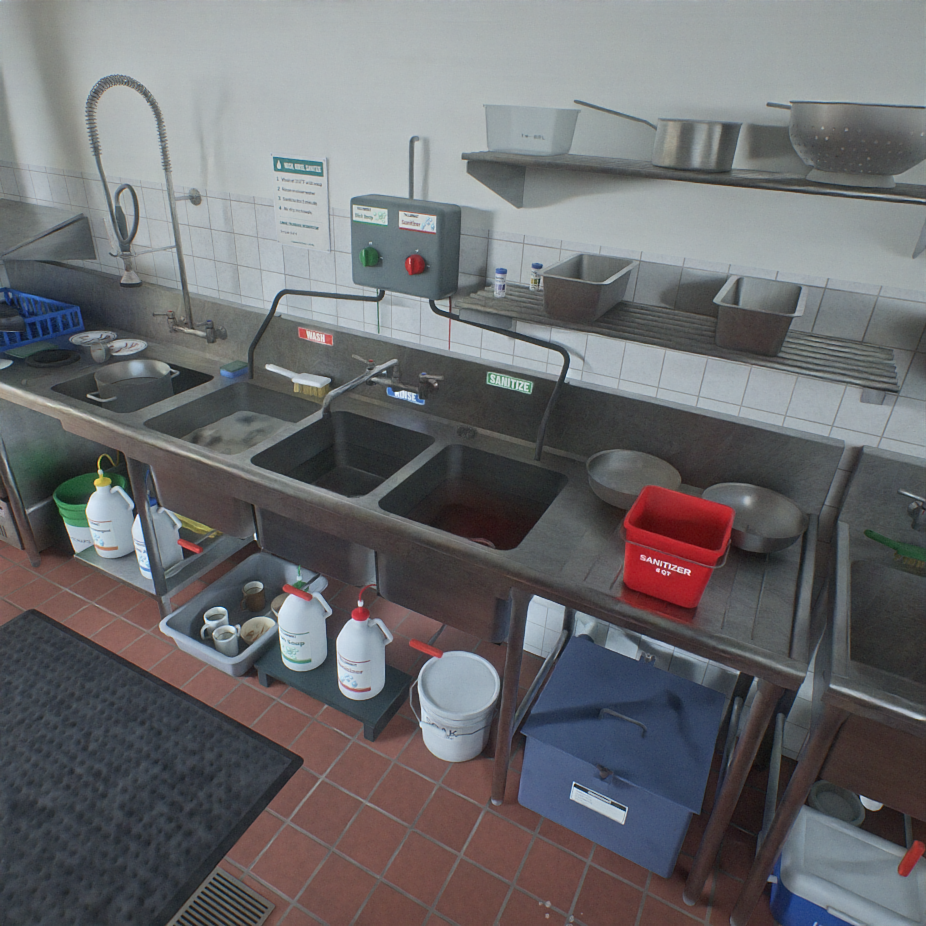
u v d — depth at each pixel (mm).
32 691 2213
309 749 2084
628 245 1735
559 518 1711
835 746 1368
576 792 1793
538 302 1694
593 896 1740
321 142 2038
